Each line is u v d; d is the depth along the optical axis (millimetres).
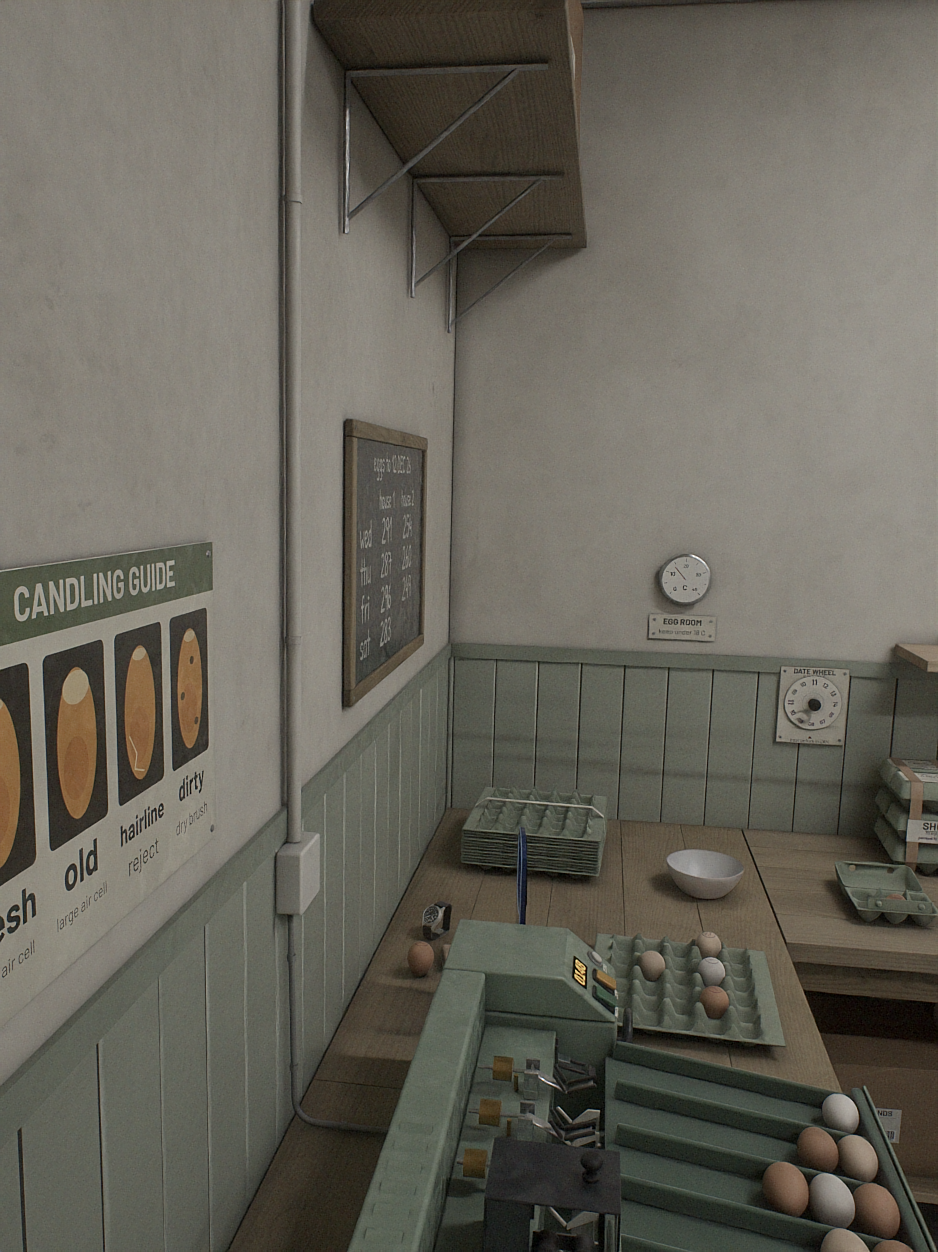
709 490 2390
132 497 812
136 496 819
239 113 1002
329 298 1346
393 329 1744
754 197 2282
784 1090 1215
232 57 978
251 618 1101
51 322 684
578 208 2005
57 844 710
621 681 2486
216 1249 1075
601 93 2299
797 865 2246
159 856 879
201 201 920
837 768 2437
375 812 1771
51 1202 734
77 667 727
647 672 2473
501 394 2430
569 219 2089
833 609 2386
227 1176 1099
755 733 2456
